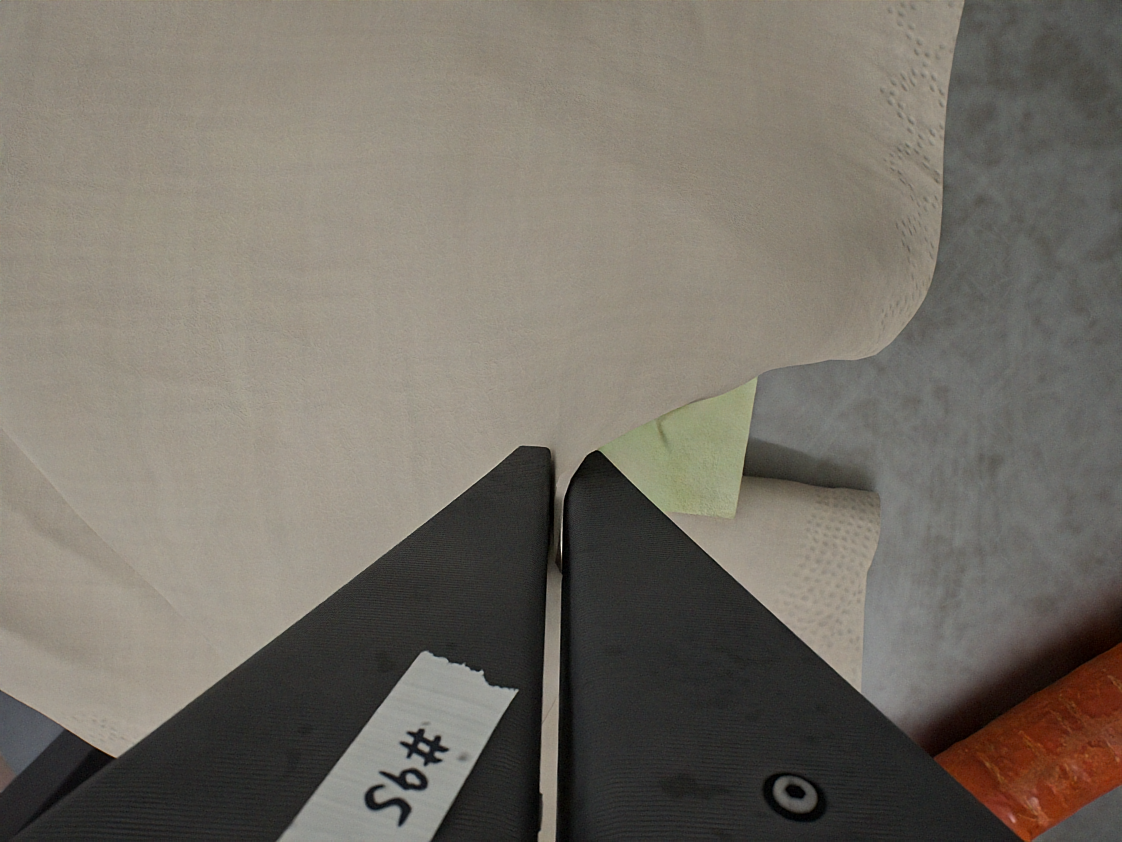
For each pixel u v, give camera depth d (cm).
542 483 9.8
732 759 6.0
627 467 14.6
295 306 13.0
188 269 13.3
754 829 5.4
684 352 10.2
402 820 5.3
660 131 13.4
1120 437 18.0
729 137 13.7
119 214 13.5
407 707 6.2
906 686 18.6
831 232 12.5
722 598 7.8
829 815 5.6
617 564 8.3
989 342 17.6
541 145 13.1
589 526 8.9
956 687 18.6
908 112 16.1
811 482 17.9
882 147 15.4
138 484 13.1
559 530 9.8
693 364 10.1
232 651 14.1
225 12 14.5
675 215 11.9
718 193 12.3
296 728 6.0
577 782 6.0
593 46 14.7
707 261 11.3
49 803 62.1
